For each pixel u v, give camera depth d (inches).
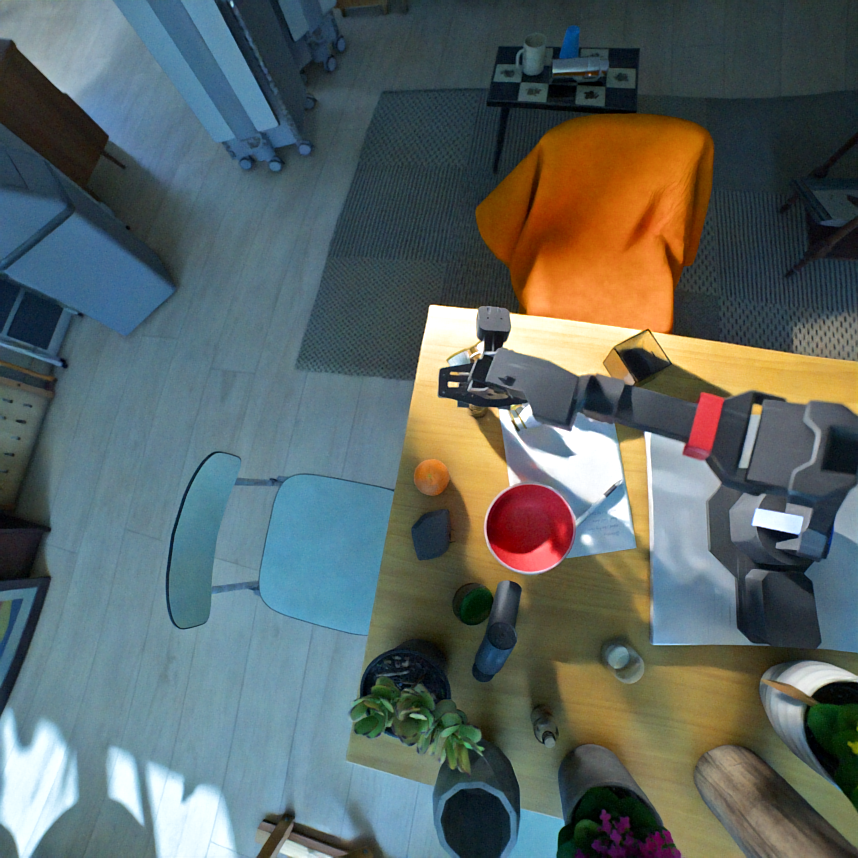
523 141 71.99
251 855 50.89
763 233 61.07
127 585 63.09
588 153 35.75
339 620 39.68
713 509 26.01
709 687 24.27
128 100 94.85
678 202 36.67
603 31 76.80
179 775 54.72
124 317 71.30
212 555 34.56
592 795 19.49
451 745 18.66
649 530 27.31
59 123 72.73
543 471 29.35
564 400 17.73
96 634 61.86
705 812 22.71
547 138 34.59
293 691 55.57
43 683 61.18
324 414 64.82
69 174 75.61
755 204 62.47
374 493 42.19
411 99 78.81
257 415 66.55
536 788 24.37
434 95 78.20
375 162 75.60
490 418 30.81
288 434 64.94
